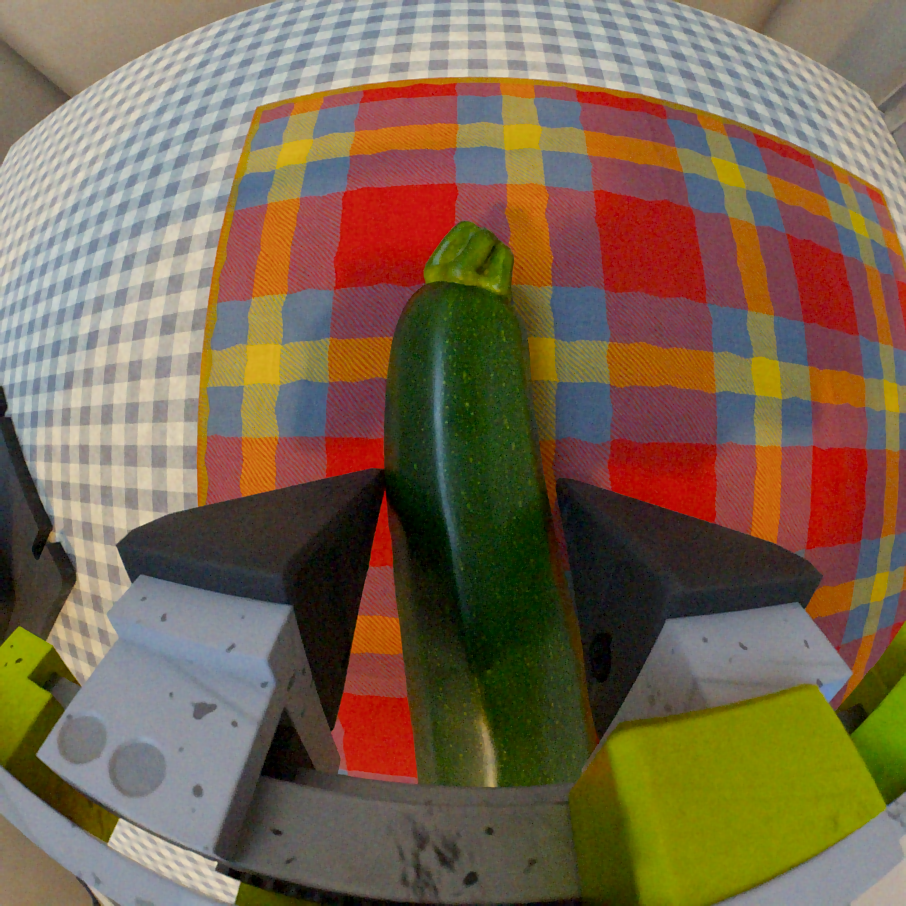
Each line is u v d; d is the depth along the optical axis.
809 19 0.154
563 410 0.116
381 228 0.118
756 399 0.113
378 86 0.118
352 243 0.118
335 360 0.119
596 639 0.060
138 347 0.123
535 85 0.115
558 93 0.115
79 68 0.242
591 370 0.116
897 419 0.109
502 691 0.073
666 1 0.112
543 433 0.116
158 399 0.123
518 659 0.075
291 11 0.121
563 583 0.088
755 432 0.113
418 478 0.082
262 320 0.120
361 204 0.118
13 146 0.133
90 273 0.125
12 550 0.118
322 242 0.119
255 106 0.121
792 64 0.109
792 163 0.110
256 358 0.120
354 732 0.119
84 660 0.126
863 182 0.108
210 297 0.121
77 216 0.126
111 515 0.124
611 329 0.115
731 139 0.112
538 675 0.075
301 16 0.121
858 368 0.110
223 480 0.121
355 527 0.069
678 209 0.114
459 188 0.117
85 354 0.125
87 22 0.169
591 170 0.115
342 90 0.119
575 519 0.083
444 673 0.077
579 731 0.076
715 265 0.113
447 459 0.079
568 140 0.115
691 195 0.113
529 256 0.116
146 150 0.124
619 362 0.115
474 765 0.071
